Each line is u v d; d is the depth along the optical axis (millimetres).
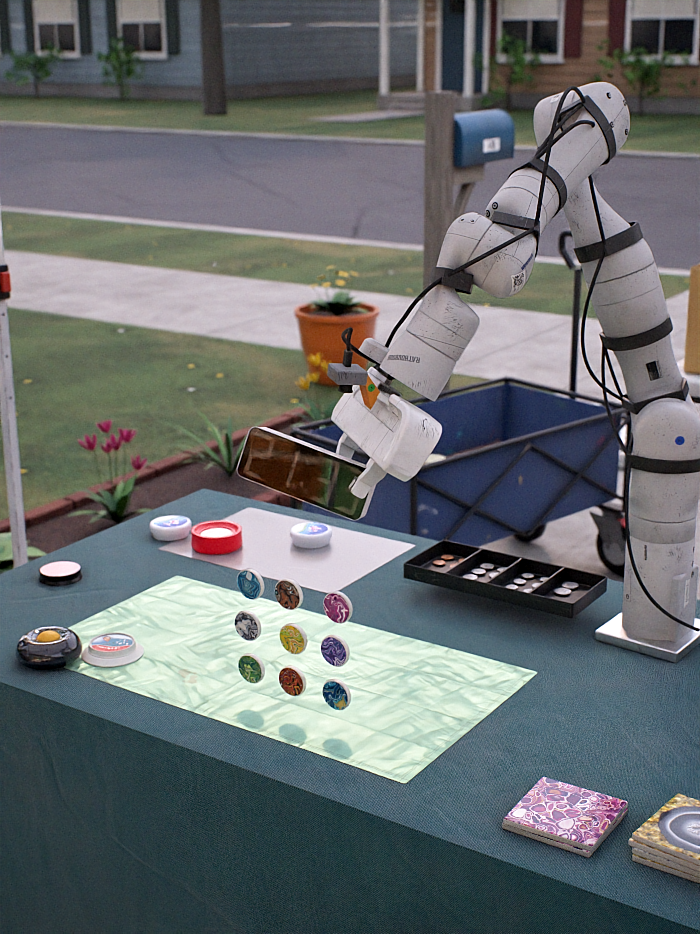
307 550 2271
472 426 4233
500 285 1531
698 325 3367
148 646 1924
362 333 6187
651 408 1823
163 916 1778
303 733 1685
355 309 6256
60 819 1838
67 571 2150
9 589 2124
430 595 2092
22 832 1897
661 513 1843
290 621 2002
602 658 1881
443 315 1534
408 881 1512
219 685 1809
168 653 1902
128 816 1754
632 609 1906
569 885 1390
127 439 4419
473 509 3600
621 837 1468
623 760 1621
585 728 1695
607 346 1843
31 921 1954
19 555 3375
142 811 1735
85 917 1877
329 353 6190
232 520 2410
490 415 4277
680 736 1674
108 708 1752
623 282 1769
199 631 1970
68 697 1781
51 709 1780
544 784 1540
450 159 5703
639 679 1820
